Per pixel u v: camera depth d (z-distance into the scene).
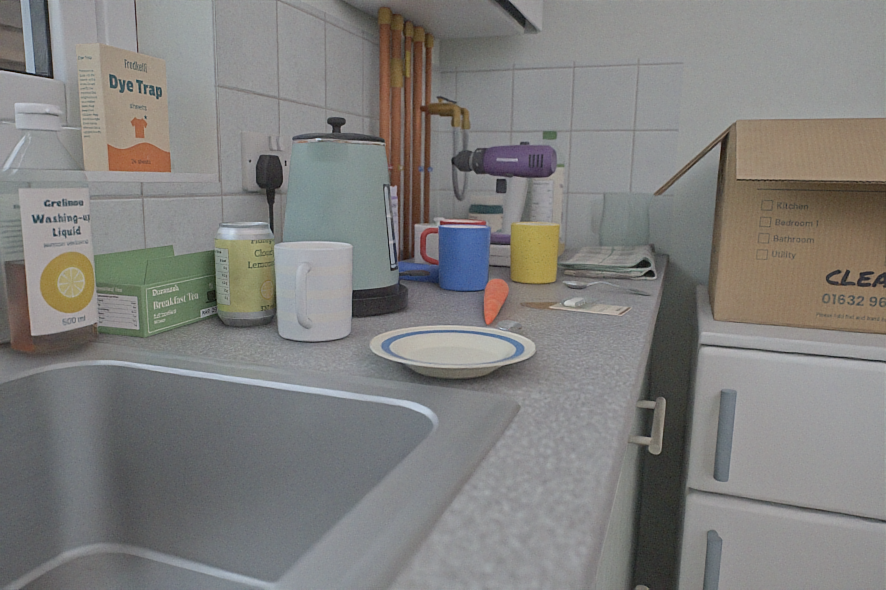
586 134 1.630
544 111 1.656
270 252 0.755
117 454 0.605
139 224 0.815
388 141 1.322
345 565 0.289
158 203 0.841
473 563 0.297
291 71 1.096
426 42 1.497
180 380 0.575
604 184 1.634
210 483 0.573
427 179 1.551
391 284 0.858
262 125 1.033
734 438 1.048
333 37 1.213
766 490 1.043
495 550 0.307
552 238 1.095
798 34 1.451
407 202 1.449
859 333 1.054
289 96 1.096
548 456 0.414
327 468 0.532
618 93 1.590
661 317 1.642
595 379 0.577
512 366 0.613
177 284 0.738
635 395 0.593
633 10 1.557
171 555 0.594
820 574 1.035
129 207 0.798
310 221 0.811
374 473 0.518
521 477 0.384
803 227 1.062
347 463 0.525
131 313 0.695
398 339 0.634
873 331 1.050
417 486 0.365
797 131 1.021
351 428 0.521
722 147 1.271
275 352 0.647
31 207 0.589
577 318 0.833
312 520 0.541
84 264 0.641
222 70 0.936
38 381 0.572
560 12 1.613
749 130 1.046
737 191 1.087
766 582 1.065
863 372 0.972
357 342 0.692
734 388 1.036
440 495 0.351
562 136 1.651
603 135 1.617
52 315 0.613
